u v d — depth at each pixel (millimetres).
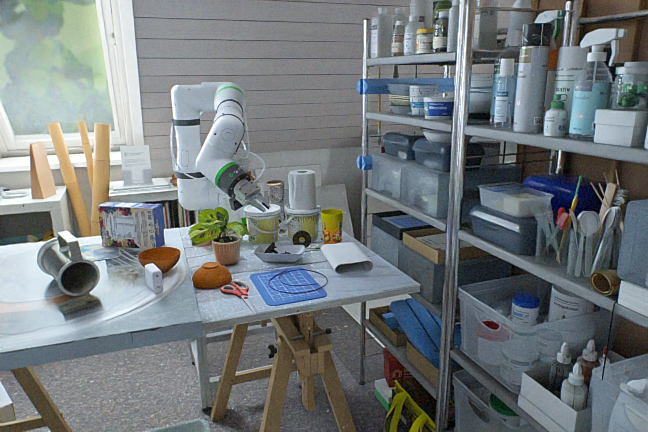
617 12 1406
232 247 1600
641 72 929
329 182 3505
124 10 2138
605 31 995
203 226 1612
